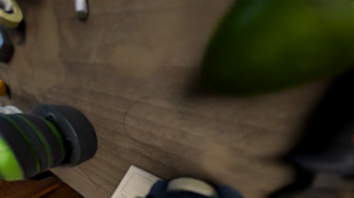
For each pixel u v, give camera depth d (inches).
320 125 3.42
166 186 5.99
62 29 6.55
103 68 6.24
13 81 12.00
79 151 7.73
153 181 7.49
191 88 4.63
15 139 5.34
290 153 3.79
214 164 5.34
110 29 5.28
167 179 7.04
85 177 12.46
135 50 5.10
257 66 2.11
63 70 7.79
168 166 6.63
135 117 6.44
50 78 8.81
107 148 8.71
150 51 4.84
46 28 7.10
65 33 6.56
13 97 13.59
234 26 2.07
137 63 5.28
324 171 3.28
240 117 4.24
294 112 3.57
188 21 3.93
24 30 8.15
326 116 3.31
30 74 9.94
